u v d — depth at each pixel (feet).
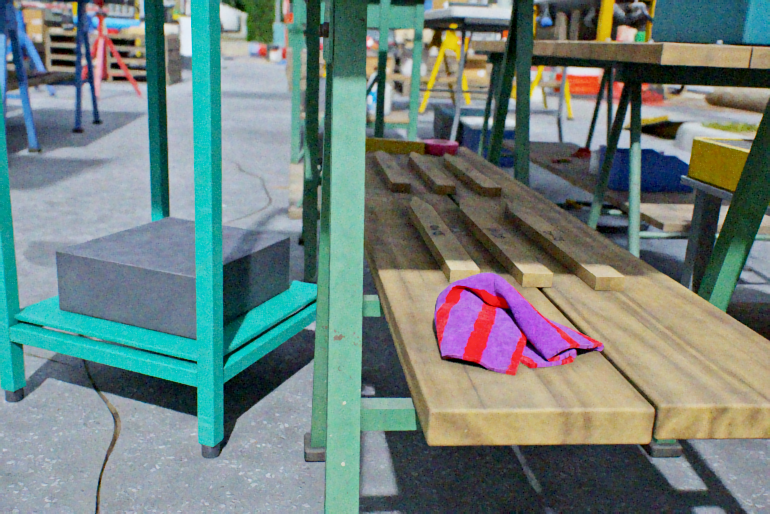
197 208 3.299
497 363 2.320
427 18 13.525
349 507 2.278
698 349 2.575
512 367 2.309
